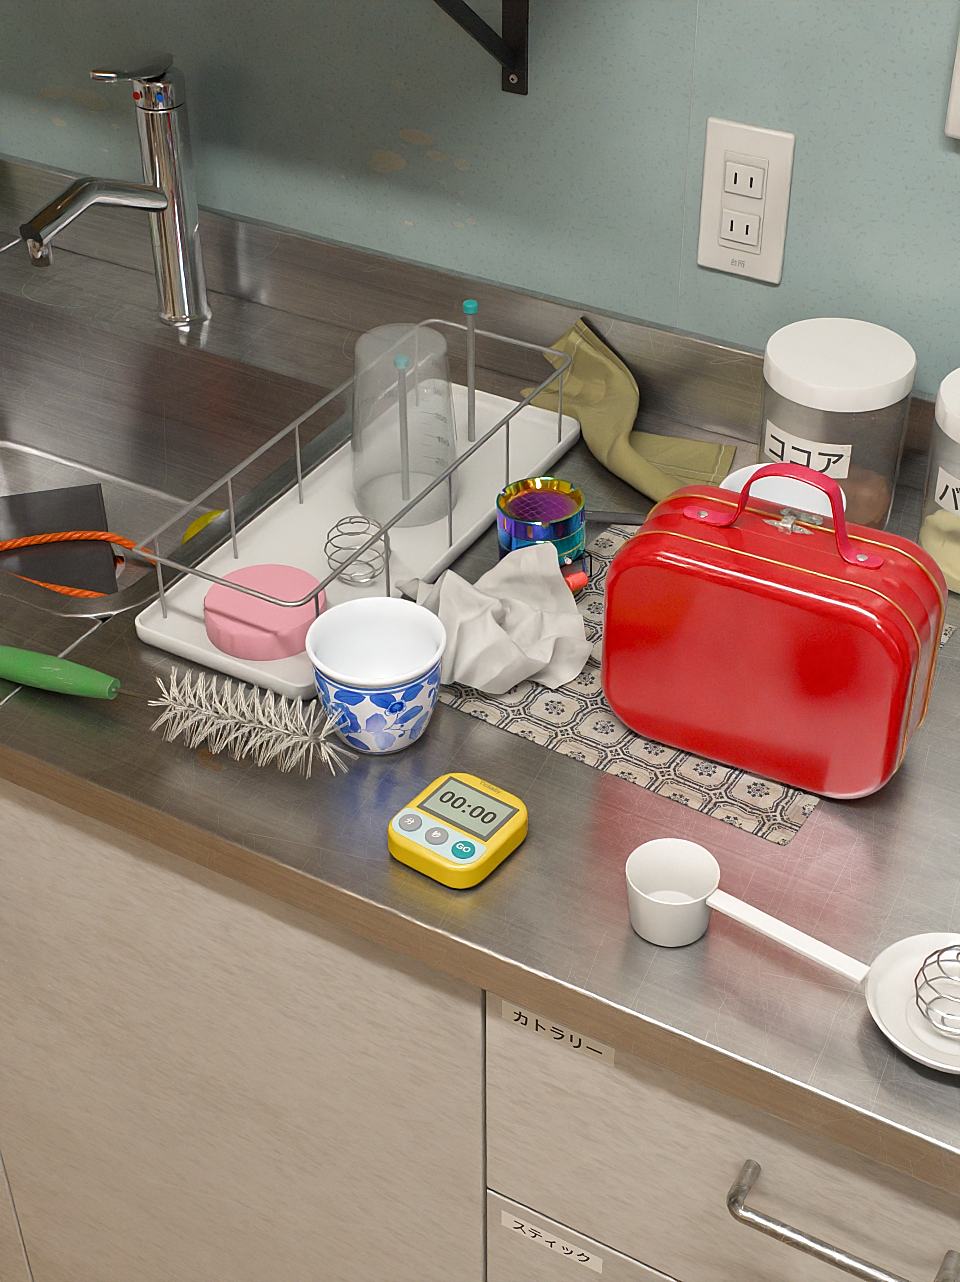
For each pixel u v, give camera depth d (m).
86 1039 1.414
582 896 1.115
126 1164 1.492
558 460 1.502
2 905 1.370
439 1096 1.208
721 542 1.135
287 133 1.609
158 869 1.236
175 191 1.611
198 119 1.652
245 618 1.294
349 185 1.605
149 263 1.762
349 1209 1.347
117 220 1.753
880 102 1.321
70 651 1.308
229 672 1.279
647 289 1.505
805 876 1.127
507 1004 1.117
